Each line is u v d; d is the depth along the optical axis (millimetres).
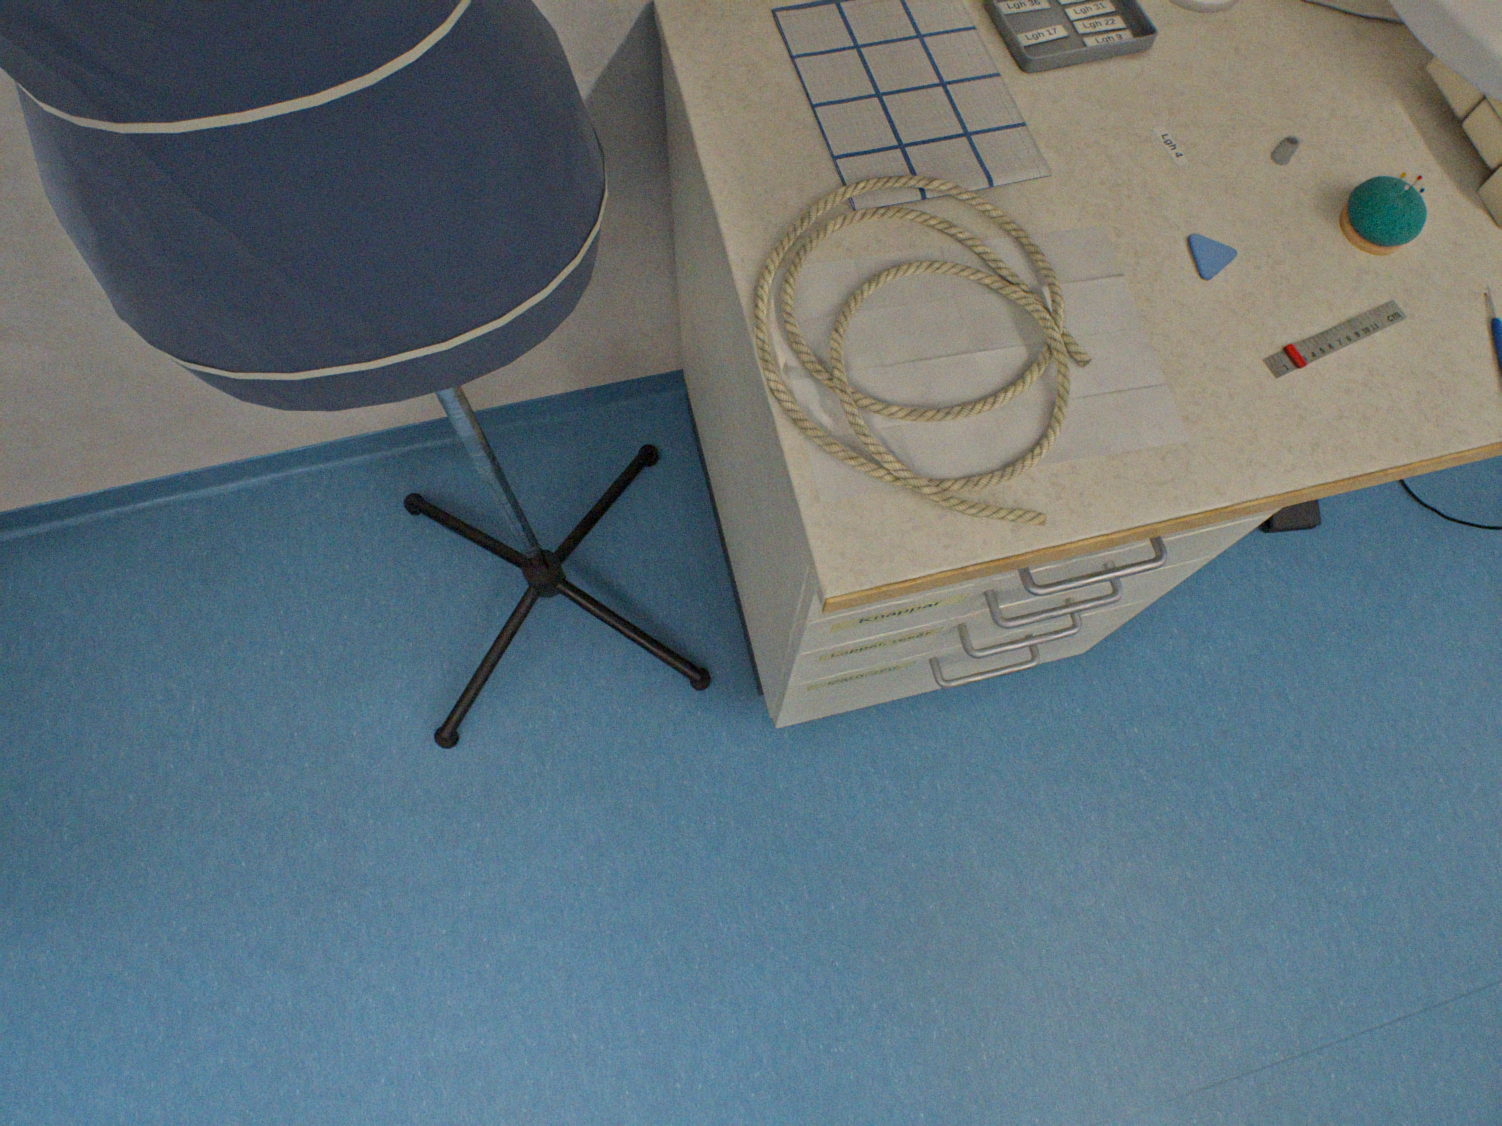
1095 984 1288
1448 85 842
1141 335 770
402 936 1282
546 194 588
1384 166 847
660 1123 1212
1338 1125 1230
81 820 1317
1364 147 855
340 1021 1241
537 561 1306
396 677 1407
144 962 1255
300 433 1431
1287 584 1504
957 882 1331
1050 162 831
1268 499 722
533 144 558
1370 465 736
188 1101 1198
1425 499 1567
